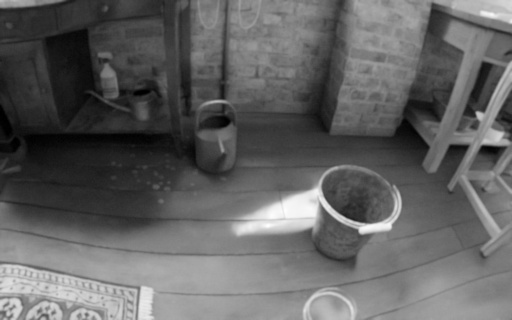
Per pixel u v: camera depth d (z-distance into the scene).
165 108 1.265
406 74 1.284
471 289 0.704
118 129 1.099
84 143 1.267
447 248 0.873
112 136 1.336
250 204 1.053
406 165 1.321
